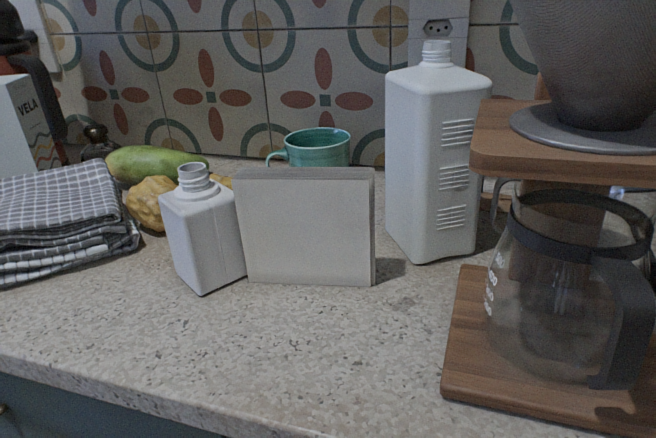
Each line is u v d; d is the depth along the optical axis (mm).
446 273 457
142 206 536
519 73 591
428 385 334
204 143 799
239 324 405
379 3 607
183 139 810
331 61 662
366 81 659
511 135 272
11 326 419
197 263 425
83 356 380
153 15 719
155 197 536
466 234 465
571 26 220
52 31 795
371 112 678
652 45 211
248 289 450
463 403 319
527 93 599
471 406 316
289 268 445
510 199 586
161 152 672
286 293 441
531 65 583
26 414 468
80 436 452
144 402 353
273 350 374
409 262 478
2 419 494
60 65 823
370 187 392
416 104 399
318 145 680
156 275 481
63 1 761
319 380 344
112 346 388
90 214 480
